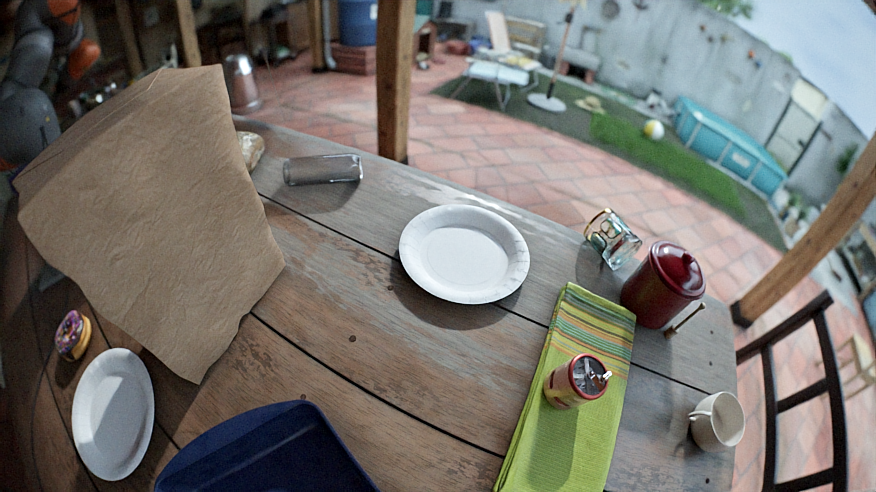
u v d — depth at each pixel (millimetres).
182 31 1789
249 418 277
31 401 181
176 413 306
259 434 282
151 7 3101
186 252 285
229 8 4985
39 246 99
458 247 573
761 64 2609
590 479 315
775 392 532
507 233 587
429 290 481
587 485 310
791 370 1229
